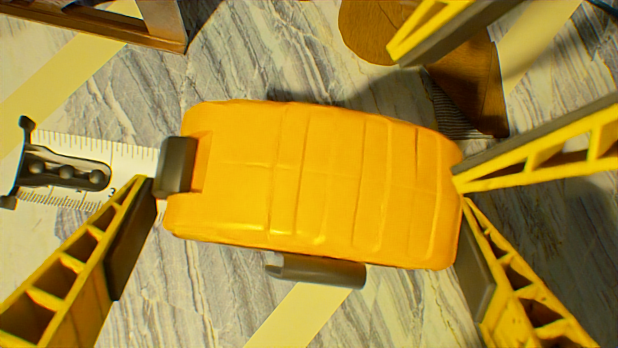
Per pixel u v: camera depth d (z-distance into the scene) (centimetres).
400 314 33.3
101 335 31.2
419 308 33.5
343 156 9.4
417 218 9.8
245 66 36.2
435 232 9.9
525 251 35.1
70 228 32.5
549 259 35.1
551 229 35.7
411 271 34.0
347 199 9.3
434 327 33.3
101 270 9.4
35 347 7.3
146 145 34.2
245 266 33.0
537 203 36.0
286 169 9.3
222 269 32.8
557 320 9.1
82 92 34.6
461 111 35.8
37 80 34.5
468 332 33.4
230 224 9.4
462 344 33.2
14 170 33.0
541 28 39.4
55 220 32.5
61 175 14.4
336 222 9.2
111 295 9.9
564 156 7.8
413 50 8.5
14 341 7.4
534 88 38.1
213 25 36.7
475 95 35.5
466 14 7.6
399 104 36.7
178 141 10.6
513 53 38.6
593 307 34.7
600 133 6.5
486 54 36.6
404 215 9.6
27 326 8.6
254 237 9.4
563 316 8.9
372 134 9.7
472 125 35.9
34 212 32.5
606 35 39.9
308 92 36.2
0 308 7.9
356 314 33.0
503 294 9.5
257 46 36.7
